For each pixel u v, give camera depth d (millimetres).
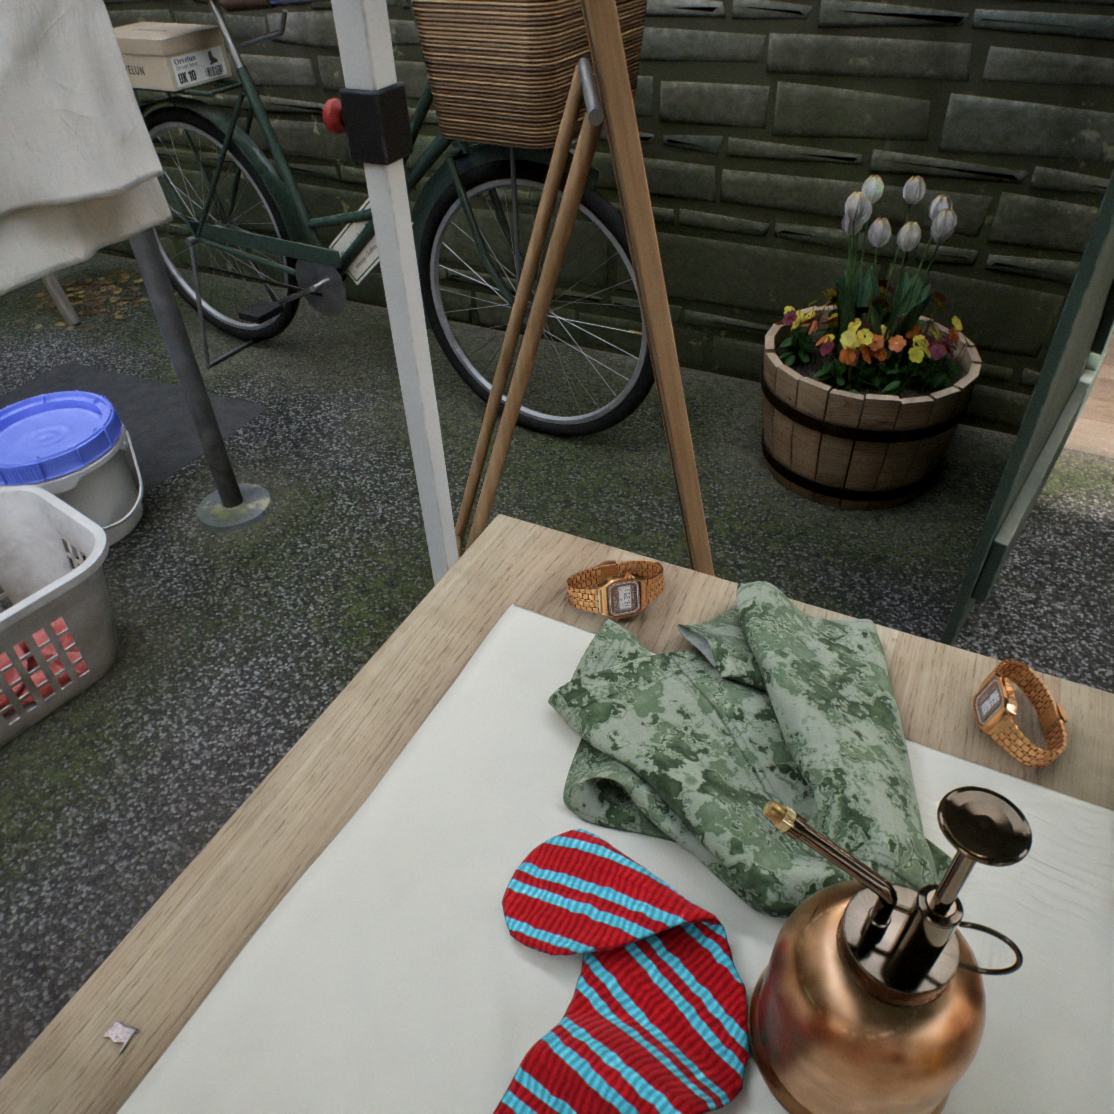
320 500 2002
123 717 1518
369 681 600
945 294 1977
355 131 657
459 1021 421
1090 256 1053
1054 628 1597
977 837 272
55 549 1661
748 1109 386
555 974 437
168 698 1549
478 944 451
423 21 1478
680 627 605
